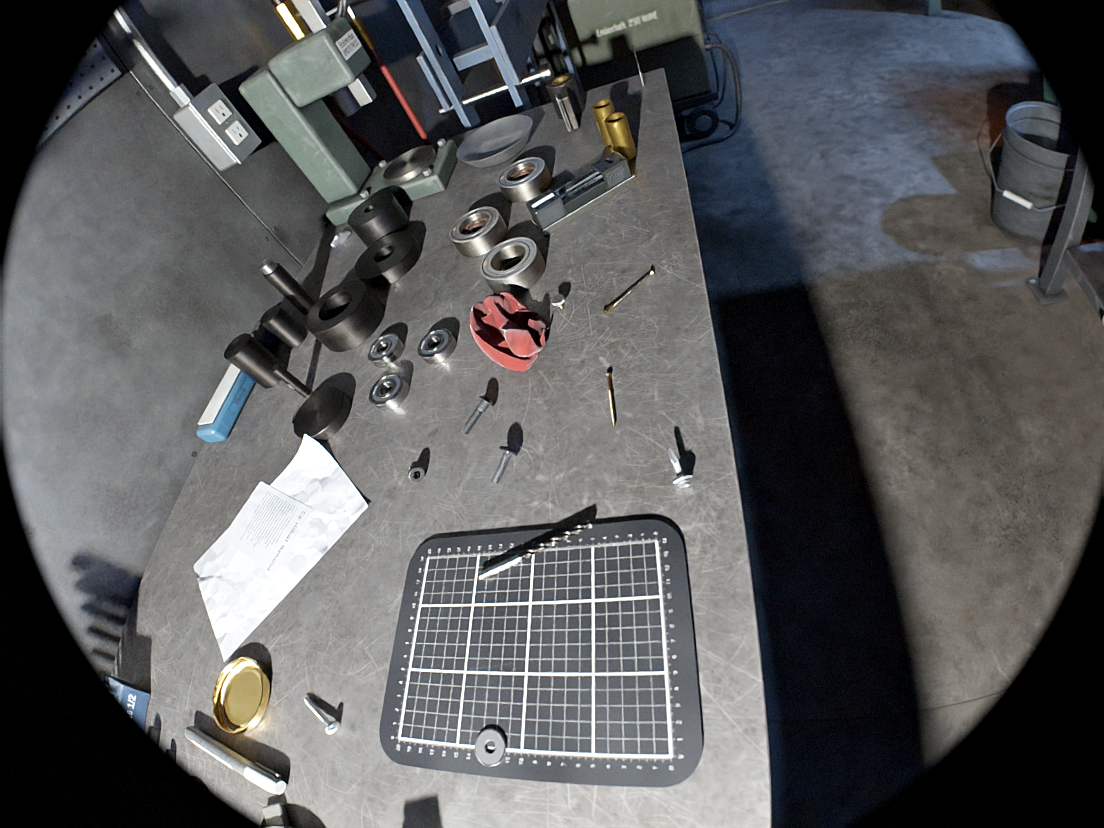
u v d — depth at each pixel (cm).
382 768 32.1
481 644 35.6
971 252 138.6
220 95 69.8
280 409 63.7
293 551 47.8
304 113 79.5
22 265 45.1
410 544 43.7
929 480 106.5
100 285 55.0
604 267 58.1
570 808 27.2
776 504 116.8
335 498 50.3
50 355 48.0
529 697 32.1
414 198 88.0
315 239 93.7
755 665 29.1
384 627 39.4
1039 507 92.6
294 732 35.8
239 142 72.3
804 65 241.3
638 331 50.0
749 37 284.4
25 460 43.0
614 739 28.8
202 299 69.3
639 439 42.2
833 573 102.9
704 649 30.7
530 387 50.4
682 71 207.9
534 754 29.7
